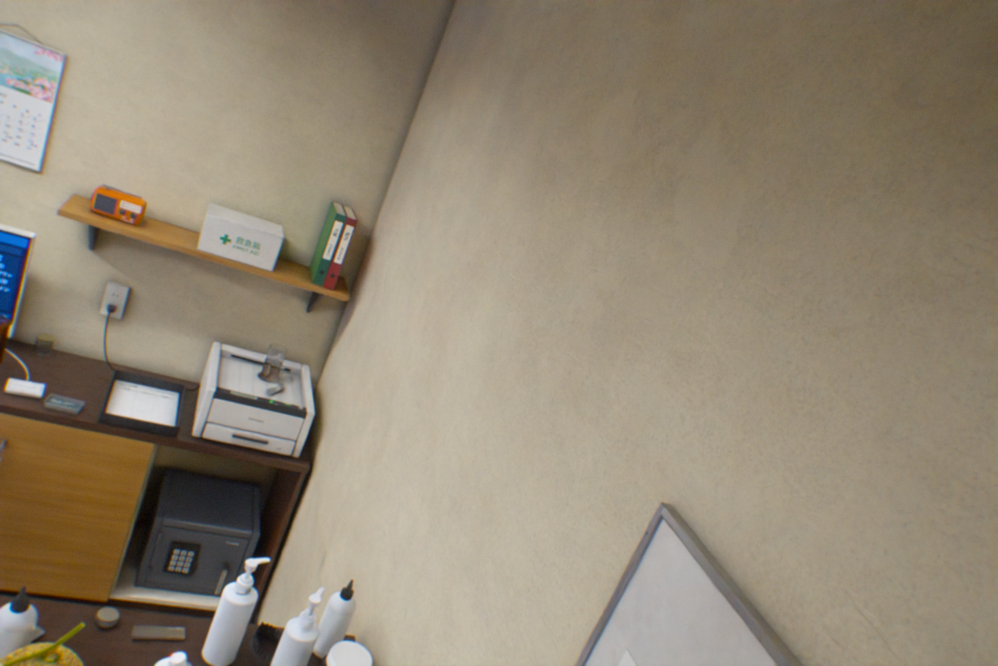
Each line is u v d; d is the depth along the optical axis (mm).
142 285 2714
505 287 1557
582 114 1439
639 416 1020
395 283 2362
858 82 819
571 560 1077
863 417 703
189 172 2613
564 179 1436
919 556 620
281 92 2596
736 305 903
